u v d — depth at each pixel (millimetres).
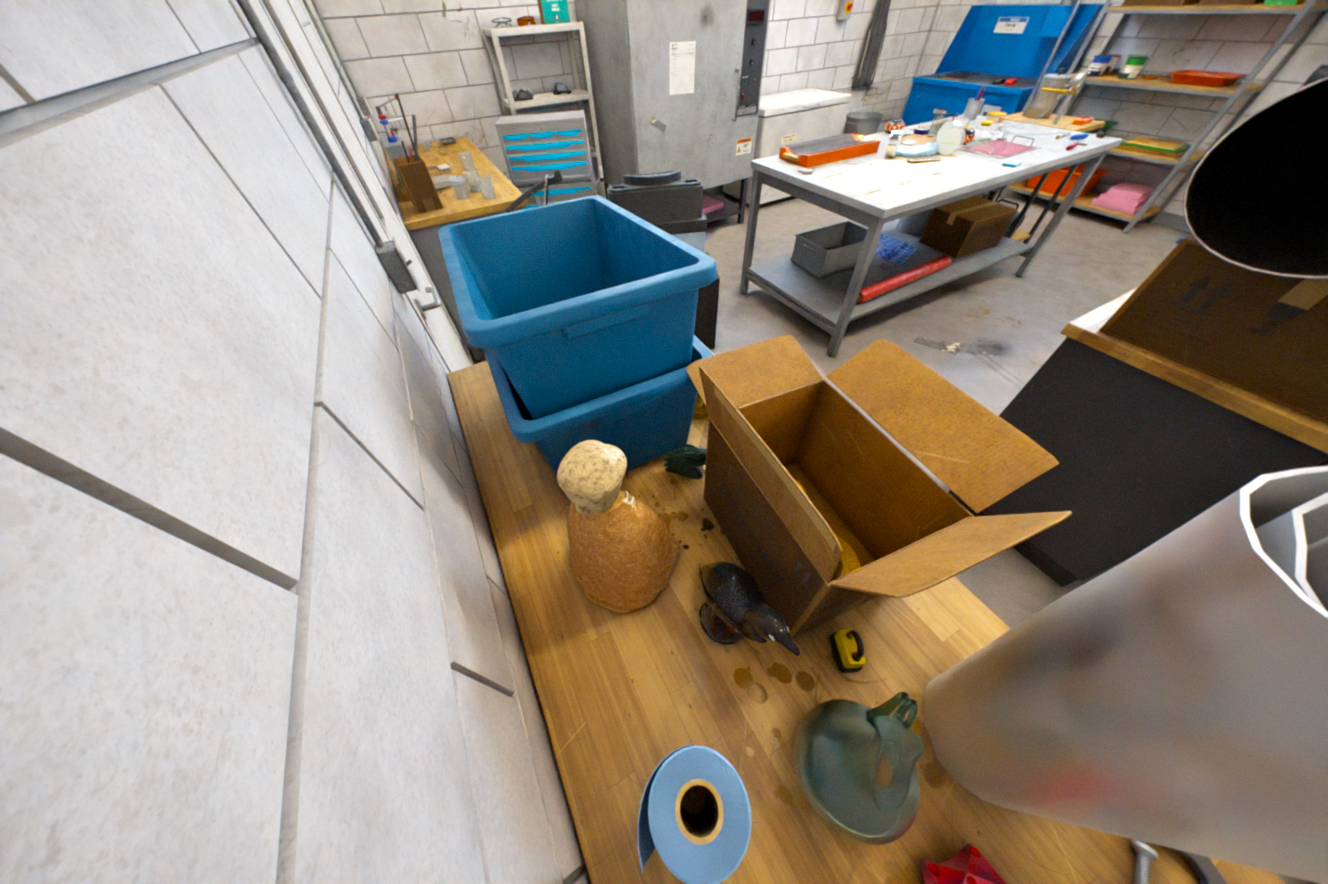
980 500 526
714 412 612
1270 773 225
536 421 651
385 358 626
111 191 224
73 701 122
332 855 182
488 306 979
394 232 1481
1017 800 449
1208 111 3269
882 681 621
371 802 218
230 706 167
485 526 816
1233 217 972
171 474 186
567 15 2967
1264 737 222
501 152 3484
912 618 681
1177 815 290
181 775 140
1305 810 219
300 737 193
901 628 671
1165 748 272
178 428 200
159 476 180
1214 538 252
